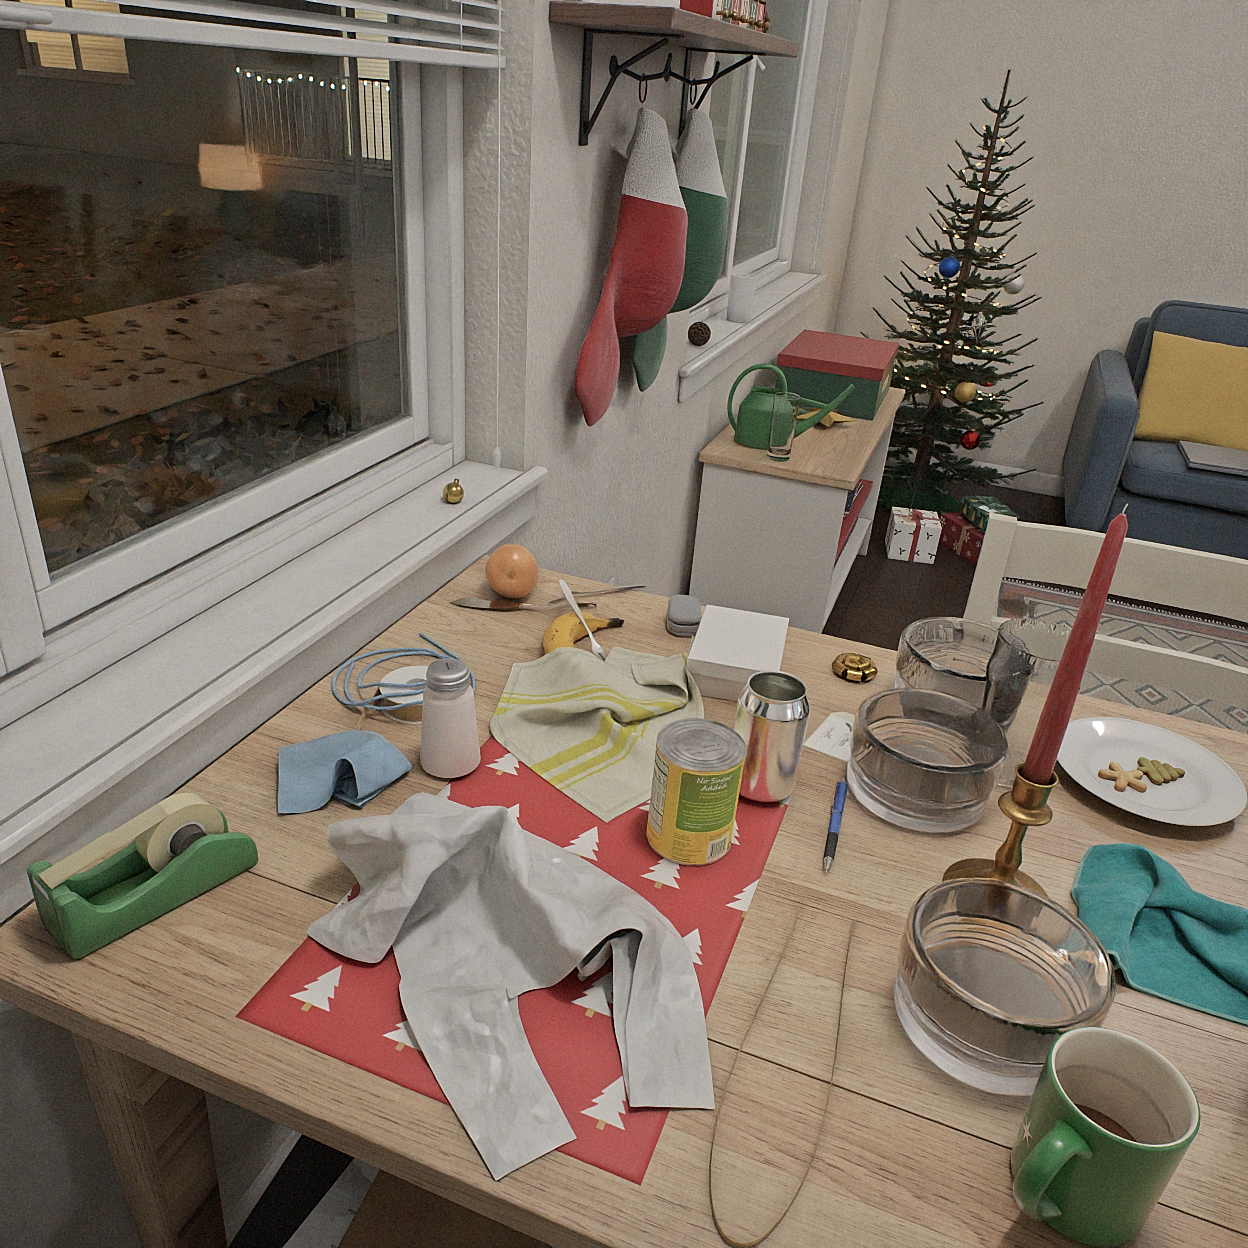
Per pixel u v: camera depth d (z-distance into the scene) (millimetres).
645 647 1184
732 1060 688
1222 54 3246
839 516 2387
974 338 3387
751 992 741
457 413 1504
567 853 850
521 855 754
